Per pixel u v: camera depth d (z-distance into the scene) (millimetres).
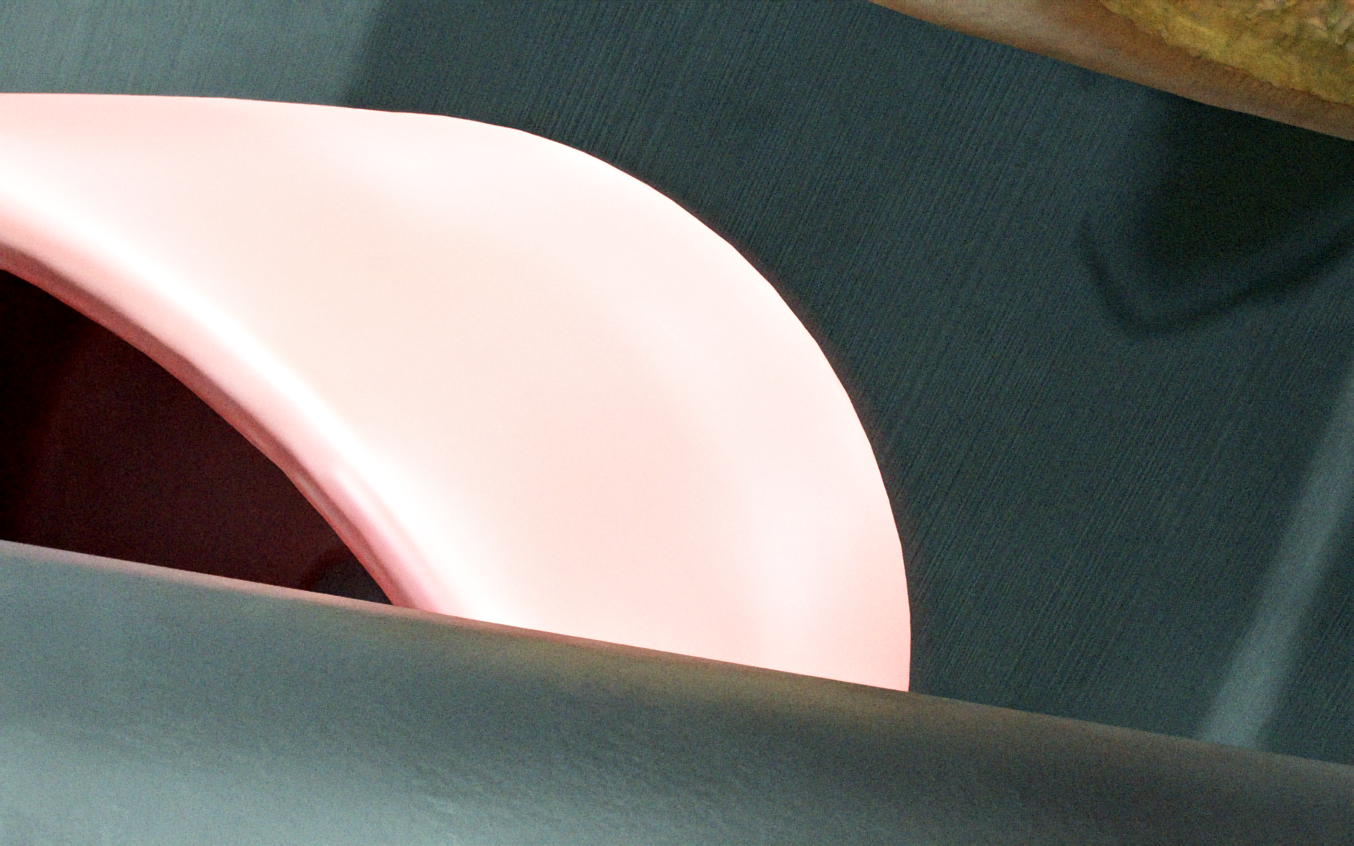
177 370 205
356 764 122
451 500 208
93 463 312
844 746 128
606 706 128
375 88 388
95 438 311
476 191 257
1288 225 463
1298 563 506
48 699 122
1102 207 447
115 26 369
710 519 244
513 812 122
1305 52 363
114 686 124
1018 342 455
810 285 433
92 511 313
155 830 119
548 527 217
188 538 310
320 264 221
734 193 419
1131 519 484
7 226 206
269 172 233
